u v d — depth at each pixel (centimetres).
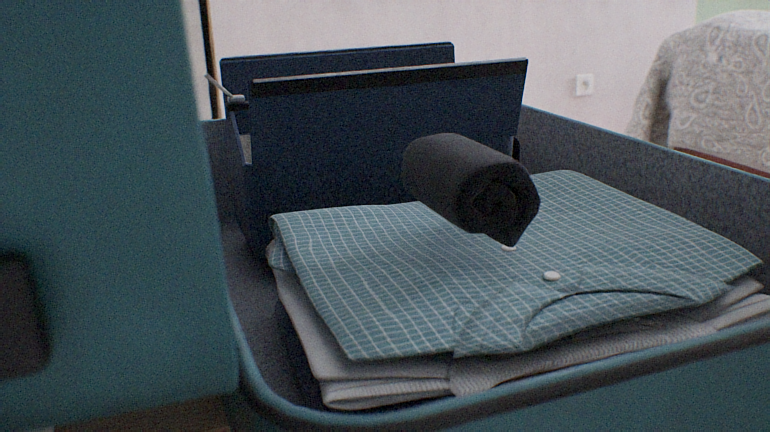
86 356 18.6
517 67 59.1
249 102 52.4
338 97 54.8
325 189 58.0
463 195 38.8
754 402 29.1
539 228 48.5
